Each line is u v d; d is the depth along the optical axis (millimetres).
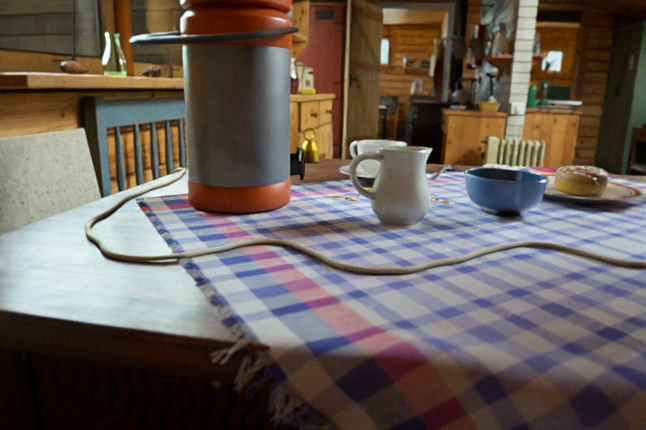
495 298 355
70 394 373
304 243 471
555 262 434
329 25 5928
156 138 1720
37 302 329
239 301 340
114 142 1472
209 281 373
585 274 406
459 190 745
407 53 9179
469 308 337
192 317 316
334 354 271
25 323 312
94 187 776
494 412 254
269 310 327
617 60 5694
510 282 385
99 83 1118
